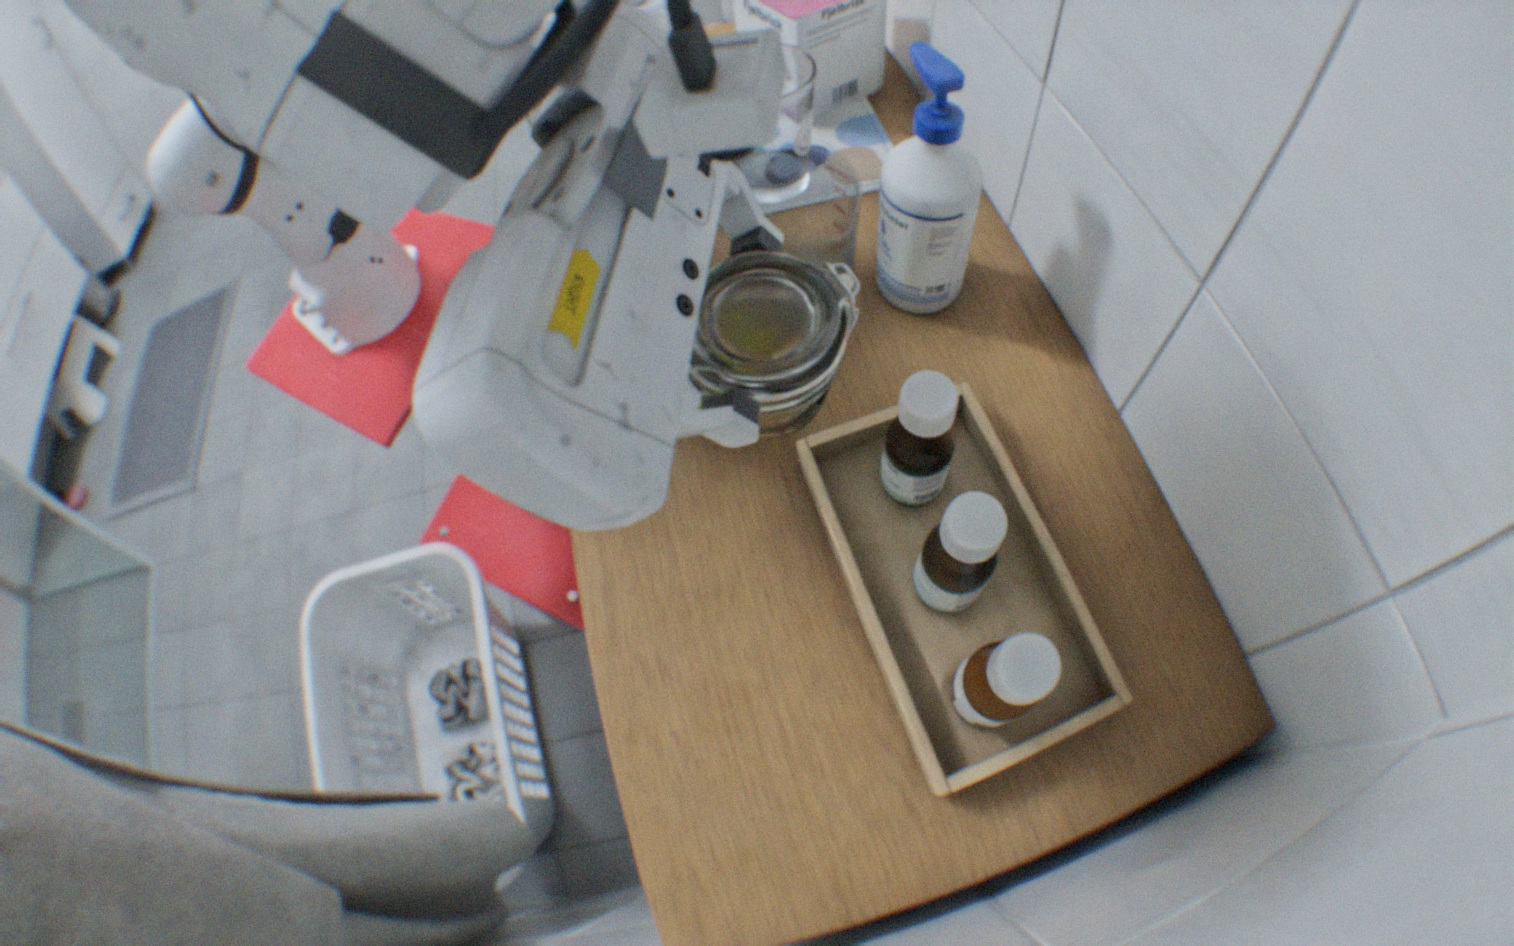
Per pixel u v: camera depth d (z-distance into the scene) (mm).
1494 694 202
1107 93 405
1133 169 405
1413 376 239
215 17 106
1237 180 319
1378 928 112
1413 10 187
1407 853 142
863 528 449
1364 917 123
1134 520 454
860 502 459
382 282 747
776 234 301
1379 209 237
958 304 555
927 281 510
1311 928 136
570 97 217
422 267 836
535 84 133
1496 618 204
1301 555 334
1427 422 236
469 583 1101
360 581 1008
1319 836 201
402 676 1131
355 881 397
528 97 135
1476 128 179
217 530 1279
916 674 397
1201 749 367
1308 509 323
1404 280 234
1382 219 237
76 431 1403
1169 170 371
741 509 461
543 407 165
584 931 569
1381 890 131
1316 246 279
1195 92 328
